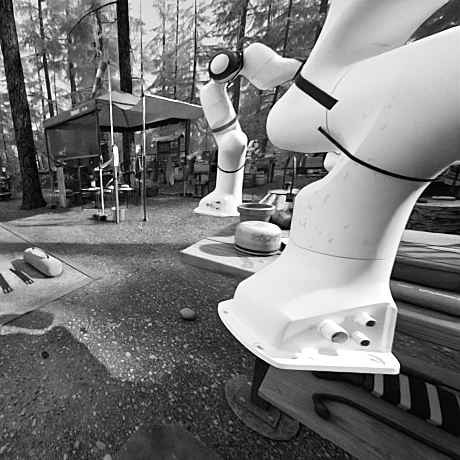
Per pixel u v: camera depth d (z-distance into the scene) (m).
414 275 0.453
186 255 0.681
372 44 0.275
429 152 0.222
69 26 17.189
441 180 3.261
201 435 0.841
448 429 0.536
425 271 0.441
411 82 0.212
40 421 0.924
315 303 0.299
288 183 0.846
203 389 1.007
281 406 0.633
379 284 0.291
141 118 6.274
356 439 0.545
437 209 1.768
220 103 0.983
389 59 0.234
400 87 0.219
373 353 0.299
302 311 0.301
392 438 0.542
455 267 0.412
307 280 0.316
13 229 3.896
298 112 0.322
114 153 3.461
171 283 1.876
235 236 0.675
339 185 0.280
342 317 0.293
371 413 0.586
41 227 3.934
